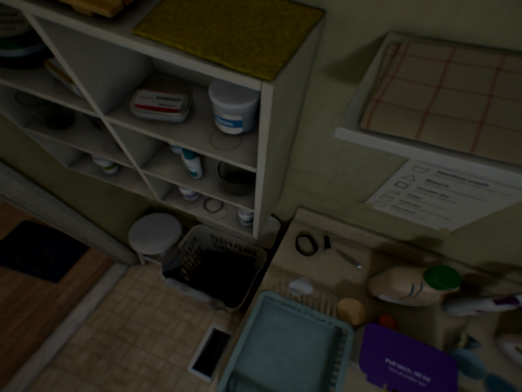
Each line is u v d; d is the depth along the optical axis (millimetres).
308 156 721
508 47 395
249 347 836
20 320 1703
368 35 436
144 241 1470
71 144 804
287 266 958
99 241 1415
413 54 383
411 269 765
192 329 1678
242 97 504
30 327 1685
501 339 851
